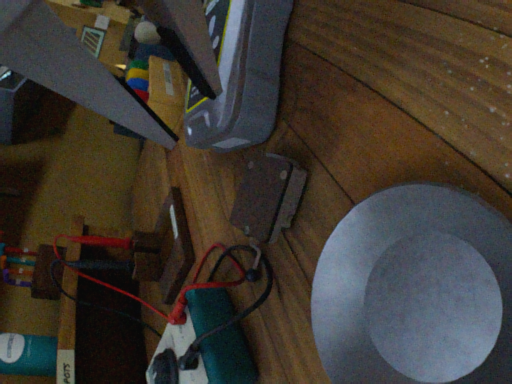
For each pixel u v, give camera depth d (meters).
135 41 0.722
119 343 0.440
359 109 0.151
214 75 0.096
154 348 0.387
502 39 0.089
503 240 0.070
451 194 0.084
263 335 0.187
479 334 0.081
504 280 0.075
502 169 0.088
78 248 0.379
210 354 0.177
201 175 0.325
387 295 0.115
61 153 0.723
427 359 0.094
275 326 0.178
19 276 0.430
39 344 0.291
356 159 0.148
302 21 0.209
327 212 0.159
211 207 0.288
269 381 0.173
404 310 0.107
